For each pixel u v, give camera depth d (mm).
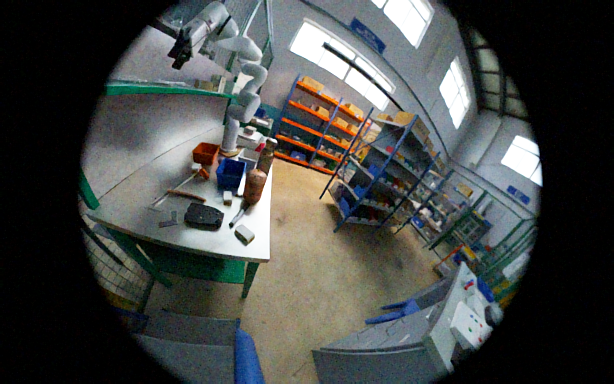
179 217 313
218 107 957
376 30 2014
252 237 387
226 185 531
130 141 246
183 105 494
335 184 2325
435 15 1430
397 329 426
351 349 409
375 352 312
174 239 257
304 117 3346
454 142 5182
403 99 3411
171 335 260
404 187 1778
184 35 150
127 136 226
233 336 413
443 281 817
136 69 152
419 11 1498
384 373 221
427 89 3221
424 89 3218
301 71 2586
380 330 537
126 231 181
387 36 2115
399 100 3422
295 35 2037
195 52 227
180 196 368
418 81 3026
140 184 290
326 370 426
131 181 270
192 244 280
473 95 3419
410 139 1416
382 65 2679
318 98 3039
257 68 566
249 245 376
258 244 394
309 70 2601
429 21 1635
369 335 529
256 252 368
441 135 4676
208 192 457
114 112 146
